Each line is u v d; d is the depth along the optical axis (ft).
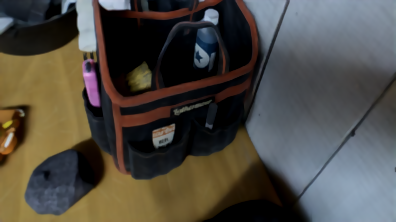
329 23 1.267
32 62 2.073
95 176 1.663
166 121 1.545
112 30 1.771
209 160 1.932
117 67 2.009
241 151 2.049
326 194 1.470
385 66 1.052
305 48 1.439
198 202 1.724
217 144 1.805
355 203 1.297
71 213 1.506
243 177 1.916
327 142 1.401
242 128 2.190
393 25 0.999
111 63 1.950
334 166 1.383
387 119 1.078
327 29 1.283
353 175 1.281
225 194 1.803
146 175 1.581
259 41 1.830
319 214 1.549
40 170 1.432
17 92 1.883
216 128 1.664
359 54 1.148
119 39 1.854
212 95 1.623
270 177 1.980
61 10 2.309
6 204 1.455
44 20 1.991
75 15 2.199
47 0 1.982
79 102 1.958
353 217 1.322
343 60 1.228
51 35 2.067
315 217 1.585
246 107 2.149
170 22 1.941
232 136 1.862
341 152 1.326
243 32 1.799
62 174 1.434
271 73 1.760
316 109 1.436
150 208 1.628
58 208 1.375
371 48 1.094
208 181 1.830
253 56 1.665
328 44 1.292
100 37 1.228
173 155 1.592
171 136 1.529
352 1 1.138
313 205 1.585
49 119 1.819
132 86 1.460
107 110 1.399
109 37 1.789
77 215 1.507
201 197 1.749
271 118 1.844
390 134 1.079
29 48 2.031
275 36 1.698
